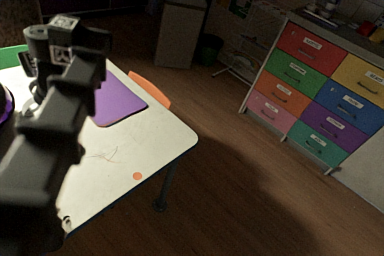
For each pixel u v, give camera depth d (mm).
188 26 2127
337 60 1505
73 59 318
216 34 2669
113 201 721
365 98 1492
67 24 352
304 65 1647
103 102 984
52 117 241
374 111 1490
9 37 1221
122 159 829
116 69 1174
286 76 1761
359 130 1591
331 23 1496
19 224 166
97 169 780
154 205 1378
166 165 862
